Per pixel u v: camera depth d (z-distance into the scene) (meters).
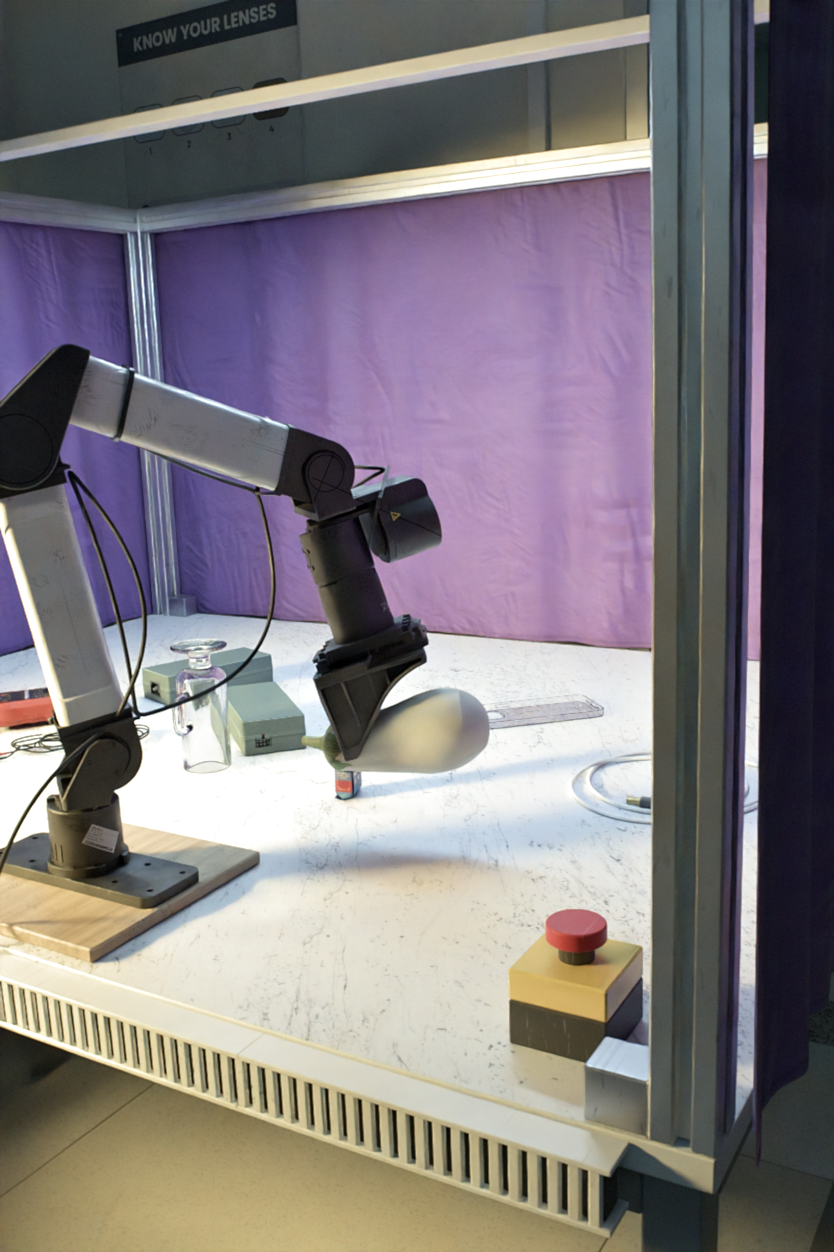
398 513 1.055
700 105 0.550
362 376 1.992
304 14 2.119
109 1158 1.762
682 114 0.549
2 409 0.900
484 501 1.914
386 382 1.963
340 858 1.077
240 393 2.133
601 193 1.719
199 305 2.130
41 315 1.992
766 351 0.553
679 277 0.562
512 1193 0.680
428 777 1.286
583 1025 0.735
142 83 2.328
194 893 0.994
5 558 1.960
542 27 1.887
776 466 0.620
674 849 0.620
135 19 2.314
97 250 2.084
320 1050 0.773
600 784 1.243
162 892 0.968
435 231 1.875
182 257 2.126
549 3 1.887
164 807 1.224
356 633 1.047
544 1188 0.672
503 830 1.128
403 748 1.042
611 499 1.805
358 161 2.121
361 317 1.970
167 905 0.966
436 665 1.780
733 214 0.545
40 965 0.901
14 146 1.535
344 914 0.964
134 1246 1.575
